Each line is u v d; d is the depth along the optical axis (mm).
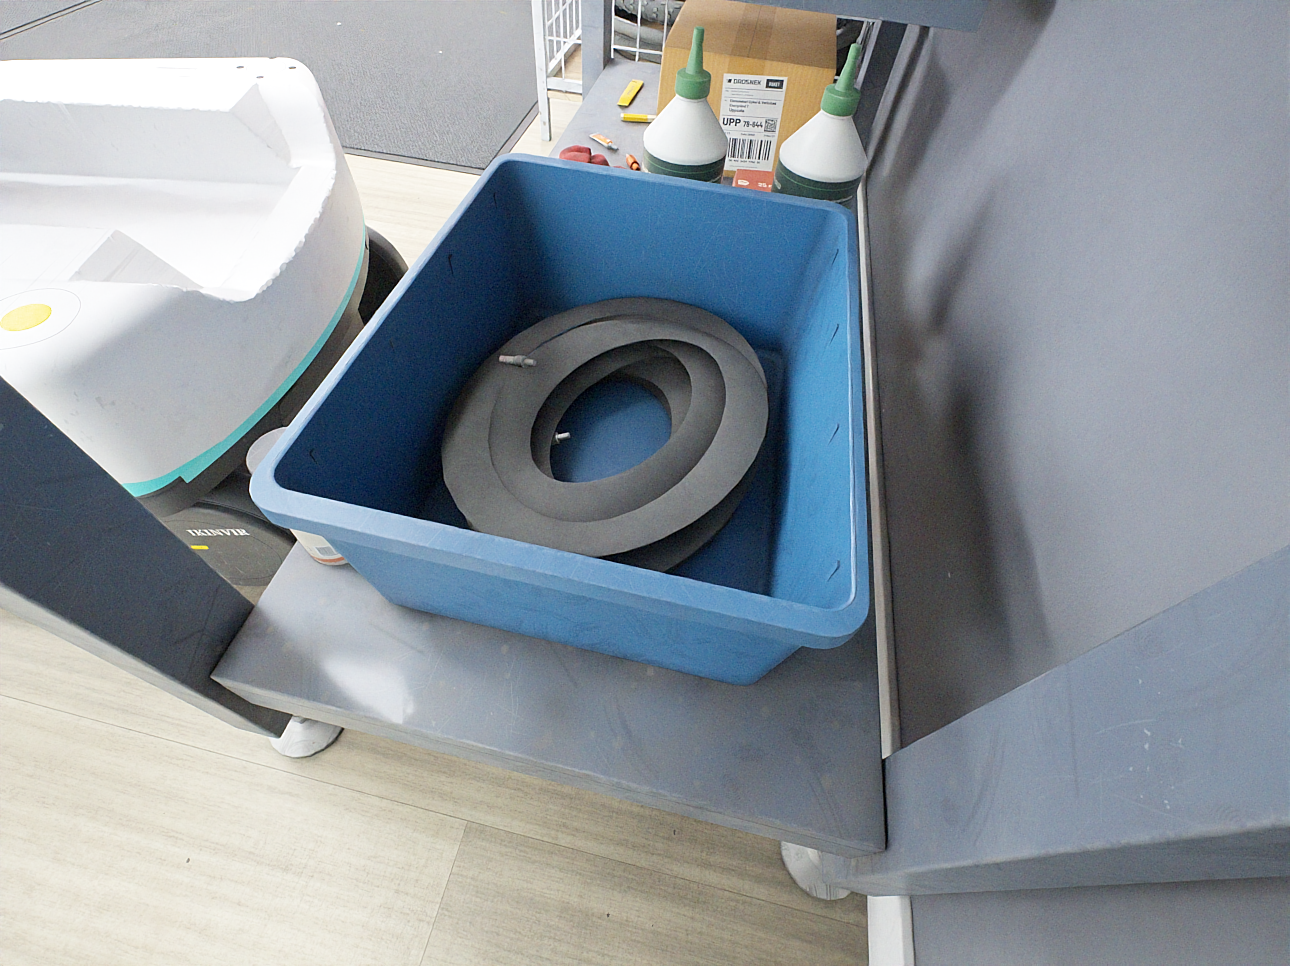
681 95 555
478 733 406
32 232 467
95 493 315
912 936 470
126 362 432
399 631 447
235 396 524
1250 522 265
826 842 399
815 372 491
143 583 355
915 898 480
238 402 528
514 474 456
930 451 628
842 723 422
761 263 579
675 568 460
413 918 515
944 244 709
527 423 494
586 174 551
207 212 633
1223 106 328
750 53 783
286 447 336
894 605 641
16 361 388
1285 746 163
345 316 671
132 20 1729
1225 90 329
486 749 404
